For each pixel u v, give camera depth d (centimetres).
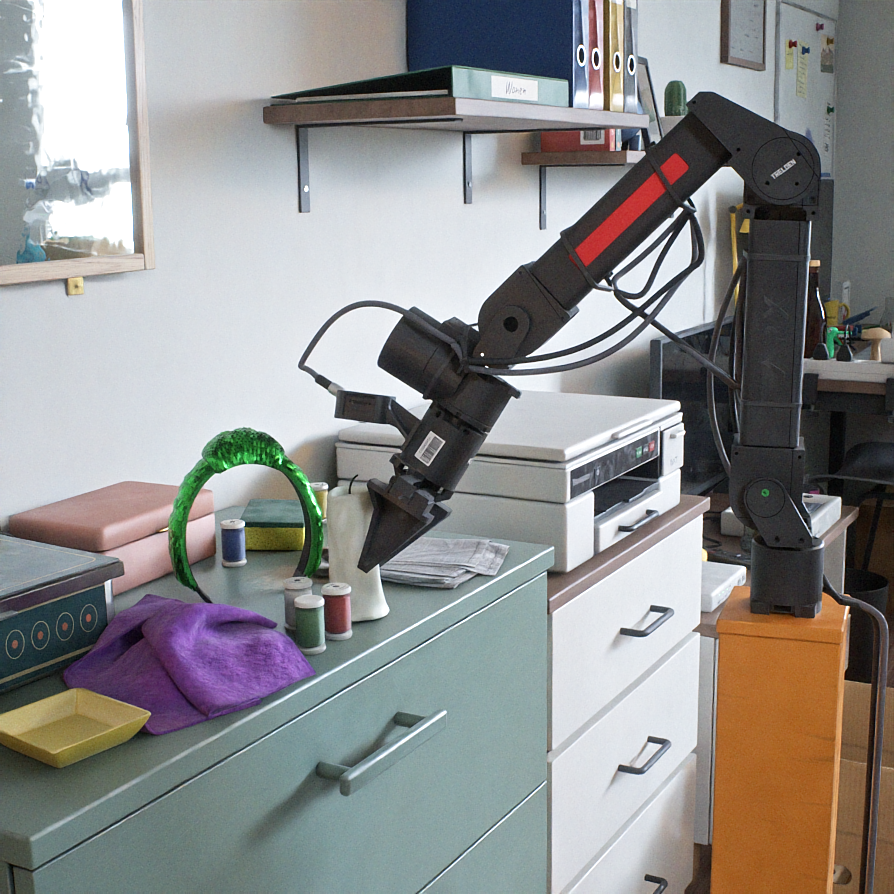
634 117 199.5
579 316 254.3
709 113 107.1
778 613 116.1
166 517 135.8
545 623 146.7
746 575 245.6
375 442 178.7
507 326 116.7
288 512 148.4
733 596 121.0
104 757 93.6
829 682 112.8
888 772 203.1
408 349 118.0
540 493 168.2
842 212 412.7
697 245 116.9
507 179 224.4
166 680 103.1
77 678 107.5
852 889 209.2
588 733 176.1
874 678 116.4
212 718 100.2
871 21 397.9
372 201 189.7
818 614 115.6
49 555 114.8
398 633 118.7
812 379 299.2
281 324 173.8
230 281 164.1
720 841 118.8
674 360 256.9
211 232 160.2
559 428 179.6
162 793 92.6
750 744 116.2
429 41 191.2
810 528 114.6
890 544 370.8
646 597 190.4
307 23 172.9
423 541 143.8
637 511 186.3
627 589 183.7
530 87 171.0
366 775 109.2
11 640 105.2
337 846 113.9
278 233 171.6
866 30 399.1
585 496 172.0
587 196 253.0
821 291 357.8
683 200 111.0
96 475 147.0
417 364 118.1
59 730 97.0
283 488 177.3
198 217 157.9
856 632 310.5
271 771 104.6
